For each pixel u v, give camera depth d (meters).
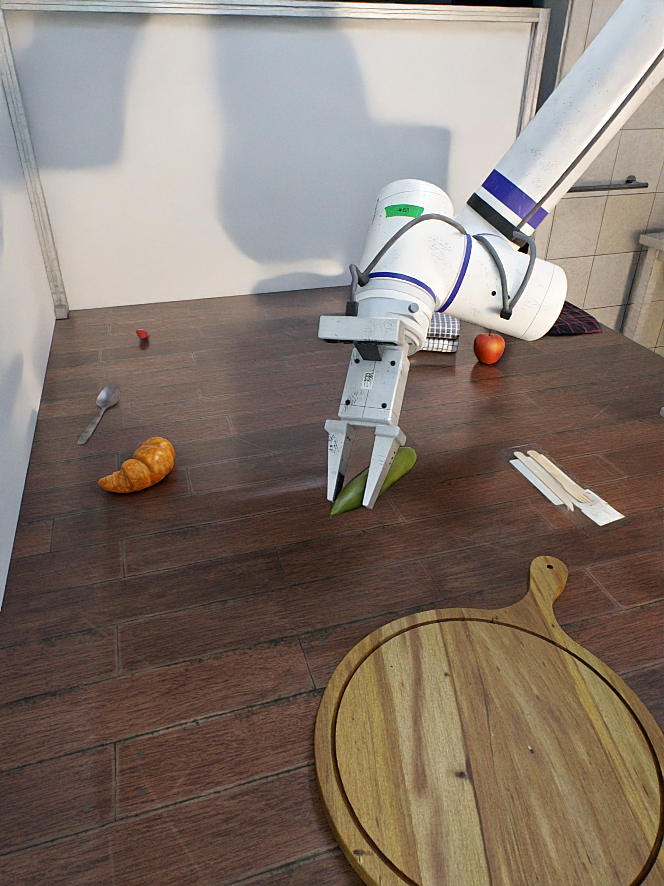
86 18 1.335
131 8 1.325
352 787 0.549
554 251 2.153
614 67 0.758
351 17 1.454
